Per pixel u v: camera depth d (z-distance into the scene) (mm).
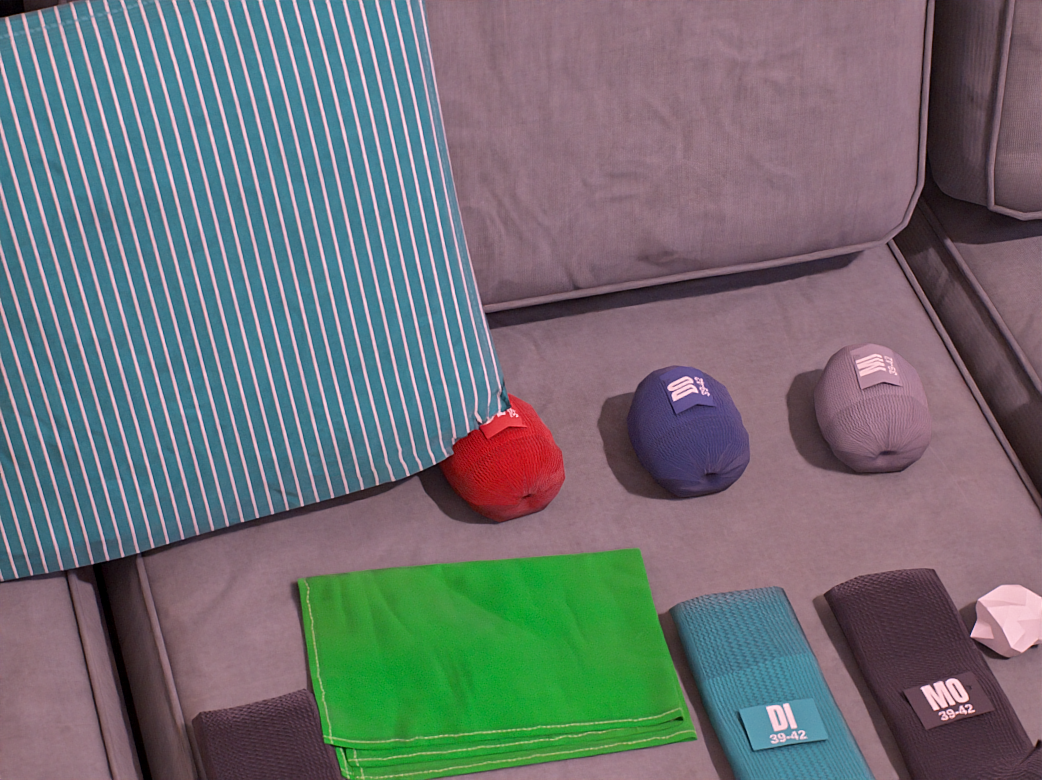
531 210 1682
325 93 1483
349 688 1541
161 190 1468
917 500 1672
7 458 1533
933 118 1815
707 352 1762
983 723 1531
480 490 1615
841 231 1763
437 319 1567
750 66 1670
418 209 1537
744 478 1684
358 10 1483
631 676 1562
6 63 1446
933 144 1826
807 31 1667
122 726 1579
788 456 1698
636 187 1695
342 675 1547
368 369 1558
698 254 1740
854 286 1810
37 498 1549
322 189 1501
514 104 1636
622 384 1737
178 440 1547
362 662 1555
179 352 1521
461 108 1627
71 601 1597
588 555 1622
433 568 1602
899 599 1593
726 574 1627
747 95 1682
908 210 1781
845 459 1672
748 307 1793
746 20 1650
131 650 1625
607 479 1678
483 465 1617
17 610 1583
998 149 1774
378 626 1574
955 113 1794
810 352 1764
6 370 1503
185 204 1477
